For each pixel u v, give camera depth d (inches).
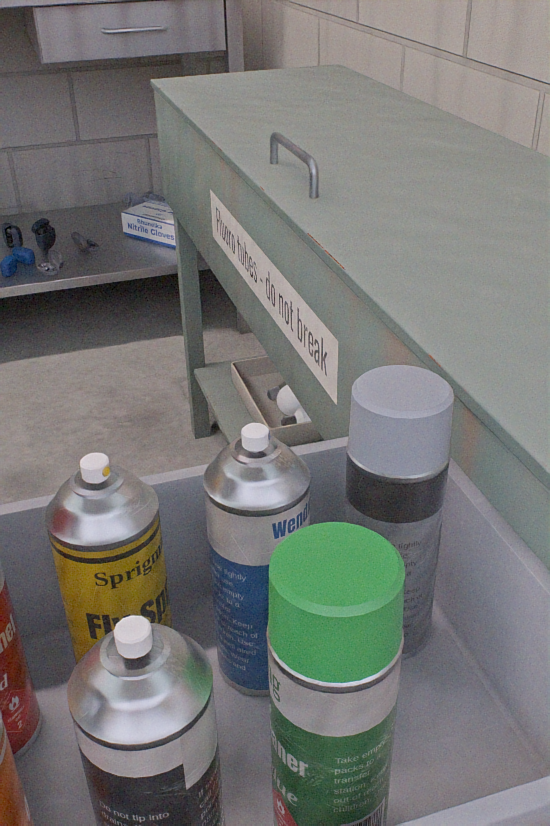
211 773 15.21
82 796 19.63
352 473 20.29
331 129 44.65
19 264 82.64
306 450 23.55
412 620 22.09
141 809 14.49
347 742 15.25
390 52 55.04
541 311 25.09
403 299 26.05
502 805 14.34
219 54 95.13
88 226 91.66
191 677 14.14
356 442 19.77
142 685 13.69
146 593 18.99
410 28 51.84
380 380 19.83
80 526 17.73
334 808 16.32
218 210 45.37
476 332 24.01
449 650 23.12
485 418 20.59
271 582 14.34
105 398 77.48
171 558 23.83
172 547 23.64
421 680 22.27
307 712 14.96
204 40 72.00
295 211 33.41
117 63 92.39
